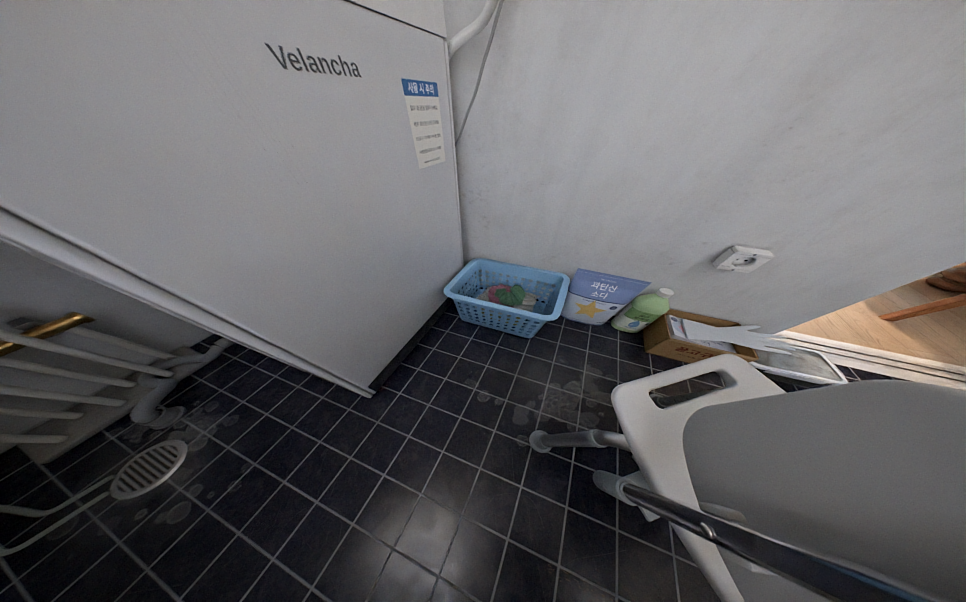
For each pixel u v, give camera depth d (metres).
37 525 0.460
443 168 0.526
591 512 0.476
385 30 0.297
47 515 0.471
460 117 0.538
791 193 0.448
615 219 0.606
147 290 0.200
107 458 0.547
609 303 0.765
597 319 0.837
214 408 0.637
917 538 0.090
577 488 0.506
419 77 0.372
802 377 0.639
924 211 0.407
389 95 0.336
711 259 0.604
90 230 0.165
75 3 0.134
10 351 0.482
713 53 0.351
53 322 0.518
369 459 0.546
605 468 0.534
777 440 0.144
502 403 0.649
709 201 0.504
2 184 0.135
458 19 0.413
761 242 0.533
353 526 0.459
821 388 0.132
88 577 0.409
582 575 0.412
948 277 1.032
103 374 0.650
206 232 0.219
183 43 0.171
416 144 0.421
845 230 0.465
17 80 0.129
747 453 0.159
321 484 0.510
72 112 0.145
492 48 0.428
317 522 0.464
